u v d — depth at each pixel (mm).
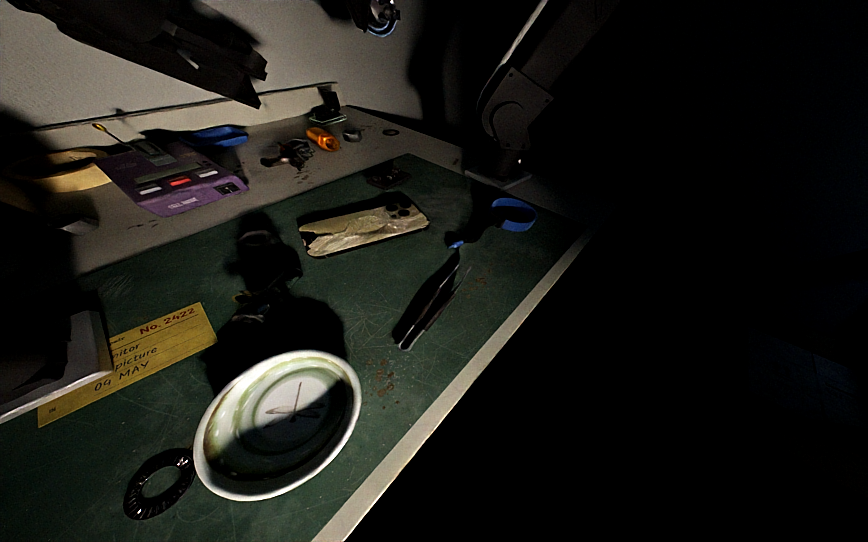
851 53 442
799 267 708
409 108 691
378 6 212
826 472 576
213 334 183
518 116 240
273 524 123
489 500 628
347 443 146
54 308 189
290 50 418
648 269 1103
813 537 620
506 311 213
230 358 174
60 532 117
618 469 686
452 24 600
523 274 241
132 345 175
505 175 330
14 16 247
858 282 697
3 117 280
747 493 669
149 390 158
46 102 293
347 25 450
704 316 864
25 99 282
